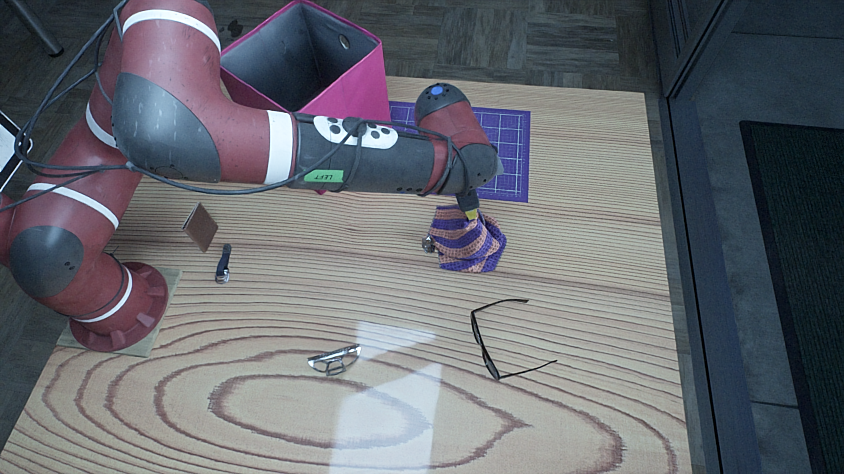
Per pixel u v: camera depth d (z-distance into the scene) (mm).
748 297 1779
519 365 985
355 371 993
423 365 993
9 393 1723
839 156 2062
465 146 670
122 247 1163
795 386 1618
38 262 740
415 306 1057
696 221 1941
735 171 2055
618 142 1254
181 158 516
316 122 579
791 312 1739
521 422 931
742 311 1754
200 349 1030
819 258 1837
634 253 1097
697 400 1612
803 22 2487
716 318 1743
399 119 1322
